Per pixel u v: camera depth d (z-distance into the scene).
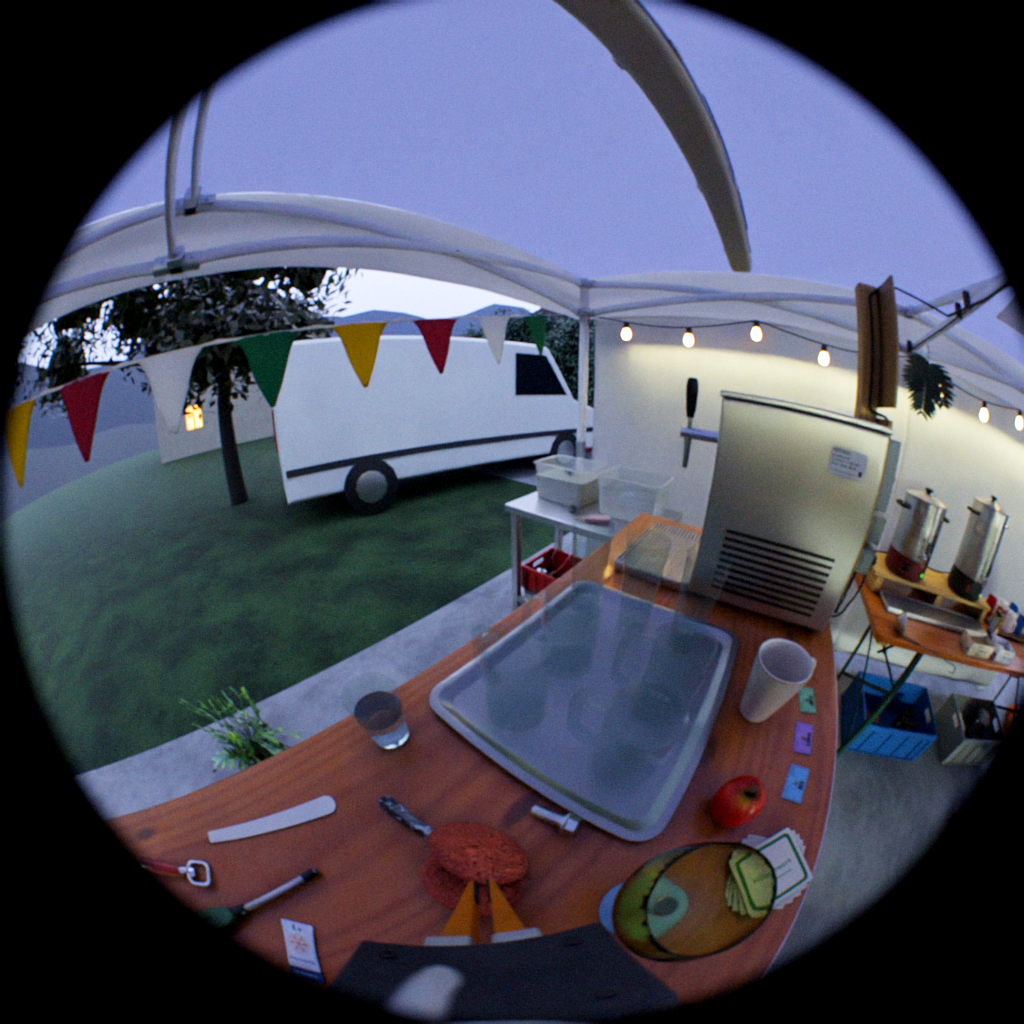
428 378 3.522
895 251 0.380
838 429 0.375
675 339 1.533
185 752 0.606
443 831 0.201
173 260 0.276
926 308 0.414
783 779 0.230
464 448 4.113
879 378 0.462
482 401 4.069
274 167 0.340
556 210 0.982
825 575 0.438
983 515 0.350
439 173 0.648
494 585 2.328
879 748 0.578
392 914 0.110
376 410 3.256
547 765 0.321
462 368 3.748
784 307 1.058
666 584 0.689
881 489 0.492
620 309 1.604
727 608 0.603
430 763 0.314
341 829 0.197
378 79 0.200
